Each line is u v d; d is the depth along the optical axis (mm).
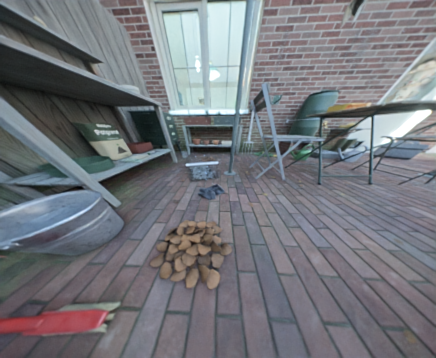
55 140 717
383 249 417
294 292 309
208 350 228
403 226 515
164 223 541
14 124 320
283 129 1879
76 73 445
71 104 787
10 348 231
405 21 1095
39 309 281
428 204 662
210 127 1910
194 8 1150
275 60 1319
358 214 587
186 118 1624
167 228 510
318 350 227
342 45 1218
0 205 543
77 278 339
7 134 555
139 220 556
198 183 933
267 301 293
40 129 656
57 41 654
